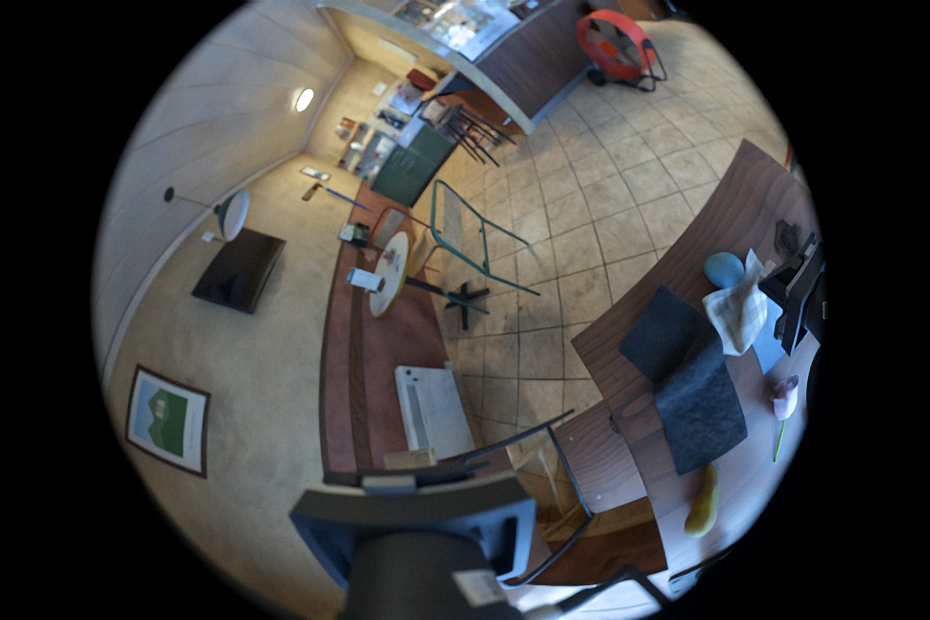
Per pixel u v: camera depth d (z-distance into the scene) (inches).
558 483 32.30
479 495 2.49
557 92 51.70
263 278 37.16
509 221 64.51
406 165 114.51
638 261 32.96
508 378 51.33
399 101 84.16
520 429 44.19
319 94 65.43
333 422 32.76
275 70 21.83
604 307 37.32
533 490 35.53
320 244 61.44
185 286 21.20
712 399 5.60
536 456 38.70
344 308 52.96
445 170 116.80
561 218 49.69
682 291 9.05
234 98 15.94
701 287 7.92
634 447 8.86
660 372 9.17
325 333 44.24
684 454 5.85
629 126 34.18
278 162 70.98
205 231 29.86
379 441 36.01
